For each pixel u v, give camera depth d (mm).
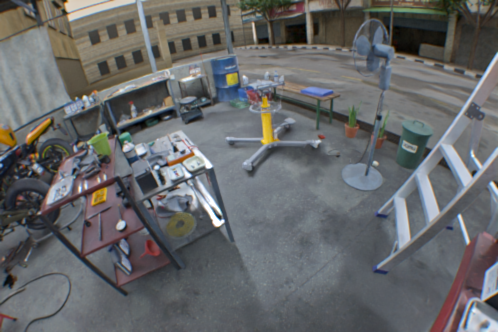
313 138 2434
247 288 1081
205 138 2792
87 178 799
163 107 3559
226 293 1065
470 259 367
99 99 3027
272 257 1238
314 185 1749
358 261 1102
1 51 1717
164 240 1031
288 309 944
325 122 2777
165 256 1183
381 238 1196
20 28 3506
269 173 1973
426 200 837
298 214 1508
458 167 669
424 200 840
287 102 3646
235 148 2454
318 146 2211
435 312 699
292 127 2748
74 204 1893
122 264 1009
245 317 935
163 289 1100
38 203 1462
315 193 1666
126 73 8522
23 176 1985
